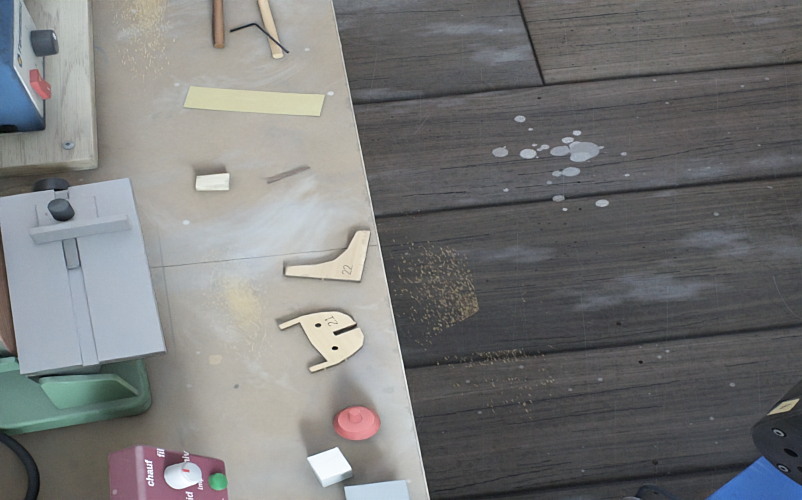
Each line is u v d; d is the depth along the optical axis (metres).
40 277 0.842
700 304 1.801
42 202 0.875
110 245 0.855
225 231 0.961
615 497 1.643
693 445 1.682
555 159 1.948
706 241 1.860
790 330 1.775
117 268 0.844
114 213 0.869
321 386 0.887
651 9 2.118
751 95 2.011
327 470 0.832
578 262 1.843
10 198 0.878
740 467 1.668
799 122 1.980
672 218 1.883
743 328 1.780
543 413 1.712
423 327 1.788
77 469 0.855
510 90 2.026
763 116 1.987
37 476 0.833
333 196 0.977
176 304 0.926
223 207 0.973
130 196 0.877
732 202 1.897
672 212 1.889
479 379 1.741
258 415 0.876
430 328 1.787
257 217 0.968
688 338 1.777
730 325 1.781
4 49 0.919
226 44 1.066
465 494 1.650
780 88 2.018
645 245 1.858
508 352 1.764
